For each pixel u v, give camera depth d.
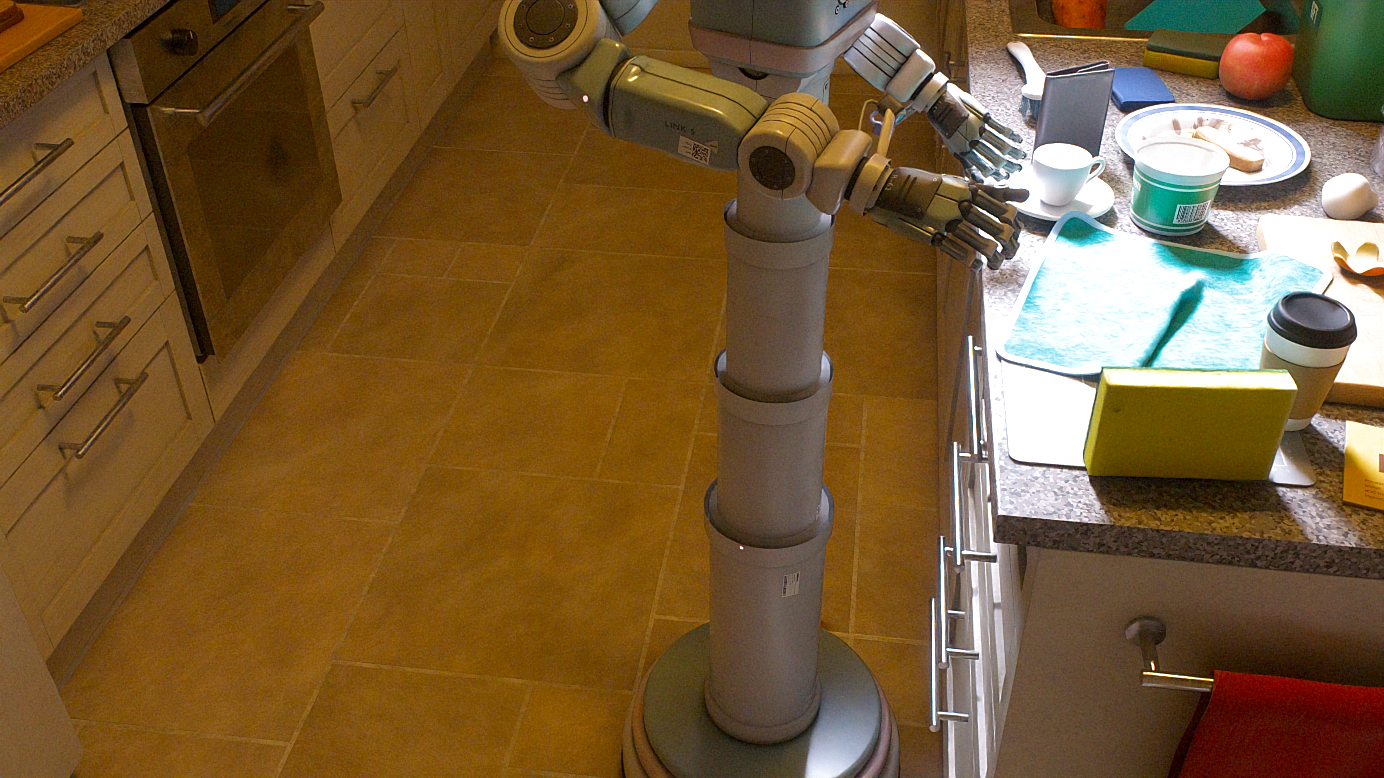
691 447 2.534
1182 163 1.398
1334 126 1.572
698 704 1.833
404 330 2.868
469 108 3.793
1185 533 1.007
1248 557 1.012
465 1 3.607
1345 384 1.122
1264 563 1.014
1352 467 1.060
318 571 2.267
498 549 2.307
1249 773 1.058
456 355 2.789
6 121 1.668
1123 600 1.057
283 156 2.450
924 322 2.877
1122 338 1.209
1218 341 1.206
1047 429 1.104
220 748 1.968
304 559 2.292
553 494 2.425
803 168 0.912
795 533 1.576
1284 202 1.423
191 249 2.144
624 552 2.299
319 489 2.442
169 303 2.166
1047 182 1.380
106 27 1.865
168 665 2.100
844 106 3.785
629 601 2.203
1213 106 1.572
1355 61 1.535
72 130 1.884
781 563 1.574
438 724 1.999
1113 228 1.381
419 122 3.294
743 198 1.345
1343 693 1.006
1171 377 1.009
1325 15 1.550
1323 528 1.008
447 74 3.477
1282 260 1.274
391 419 2.612
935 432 2.565
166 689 2.061
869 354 2.780
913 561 2.275
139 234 2.062
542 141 3.616
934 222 0.894
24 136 1.780
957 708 1.695
